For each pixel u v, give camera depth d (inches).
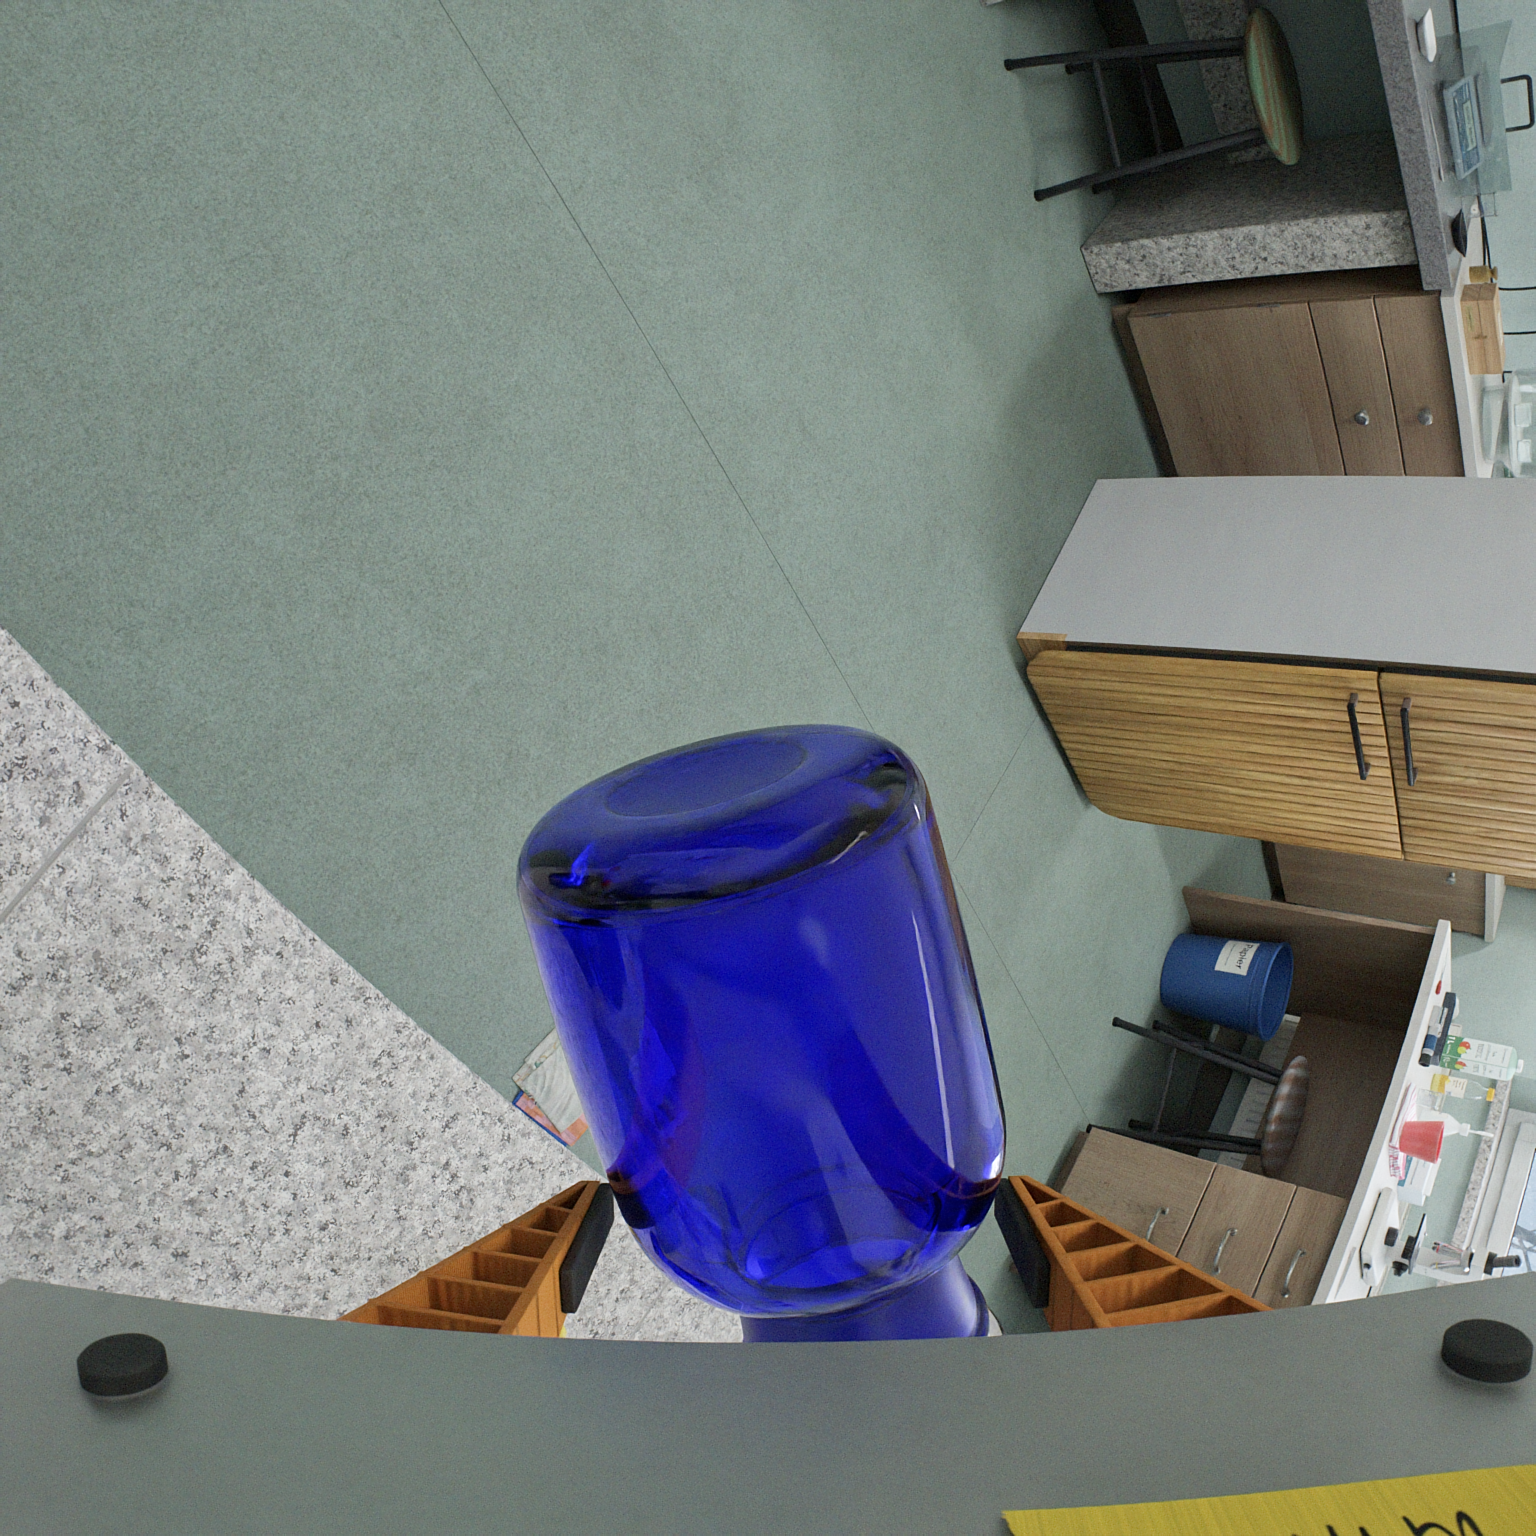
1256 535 81.67
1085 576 88.31
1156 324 91.59
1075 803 98.68
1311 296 82.05
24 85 33.30
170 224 38.35
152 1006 10.97
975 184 78.09
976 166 77.99
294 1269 12.43
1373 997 115.44
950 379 77.95
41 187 34.43
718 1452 2.35
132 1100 10.84
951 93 74.86
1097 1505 2.07
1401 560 72.87
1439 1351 2.51
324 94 41.96
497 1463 2.28
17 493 35.89
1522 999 119.05
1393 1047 116.57
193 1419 2.33
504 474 52.11
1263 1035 115.55
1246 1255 89.67
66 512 37.40
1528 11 71.59
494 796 53.94
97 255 36.49
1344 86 83.90
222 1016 11.59
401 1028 13.36
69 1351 2.57
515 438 52.28
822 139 65.35
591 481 55.99
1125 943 110.74
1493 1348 2.37
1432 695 66.33
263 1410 2.41
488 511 51.73
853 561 72.05
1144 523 88.88
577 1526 2.05
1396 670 67.86
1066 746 93.38
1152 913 115.12
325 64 41.68
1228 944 116.53
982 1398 2.56
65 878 10.16
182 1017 11.23
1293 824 85.54
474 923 53.82
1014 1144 98.35
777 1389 2.65
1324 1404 2.35
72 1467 2.08
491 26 47.25
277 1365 2.63
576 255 53.27
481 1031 54.72
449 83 46.28
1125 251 88.22
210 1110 11.54
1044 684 87.86
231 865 11.54
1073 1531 1.97
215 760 43.29
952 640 81.37
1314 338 83.86
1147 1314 4.40
